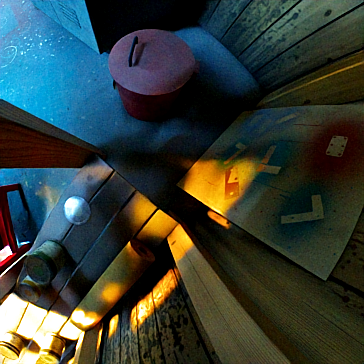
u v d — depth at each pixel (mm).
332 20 287
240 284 347
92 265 487
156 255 788
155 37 368
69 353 627
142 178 724
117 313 640
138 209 521
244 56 742
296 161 407
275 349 117
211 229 615
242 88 825
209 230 620
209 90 767
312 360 126
